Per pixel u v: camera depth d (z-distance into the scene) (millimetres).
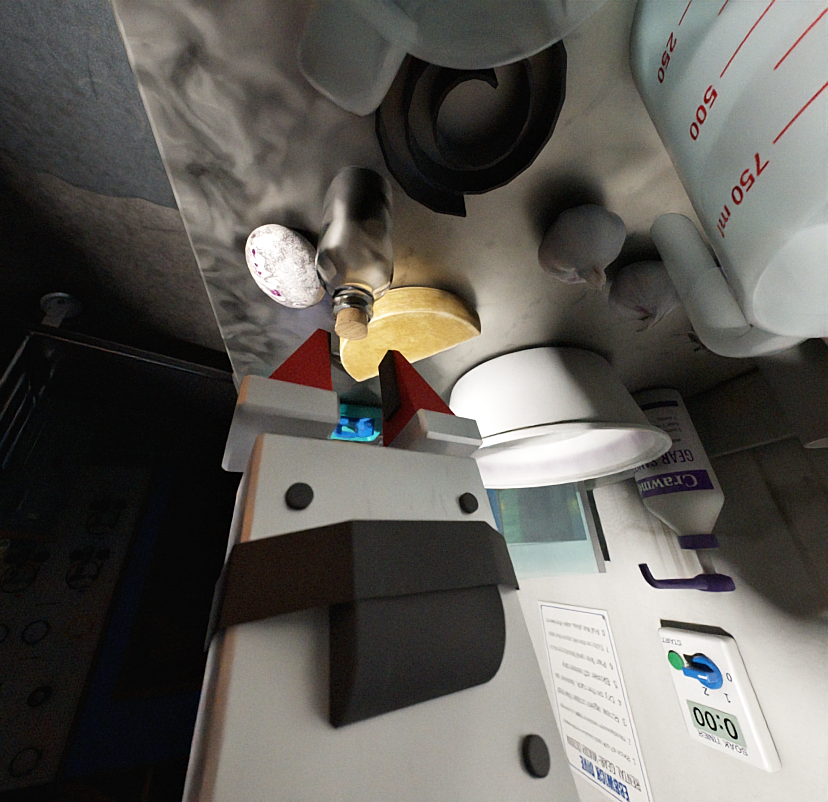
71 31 750
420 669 59
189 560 4839
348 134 173
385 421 134
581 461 478
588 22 140
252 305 282
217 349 1861
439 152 183
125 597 3022
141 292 1458
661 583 364
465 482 104
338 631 59
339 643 58
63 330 1274
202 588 4455
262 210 207
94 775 2530
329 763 52
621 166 194
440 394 452
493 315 309
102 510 3138
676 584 370
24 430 1509
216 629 60
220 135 170
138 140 945
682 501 405
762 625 410
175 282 1417
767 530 414
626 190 207
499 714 69
